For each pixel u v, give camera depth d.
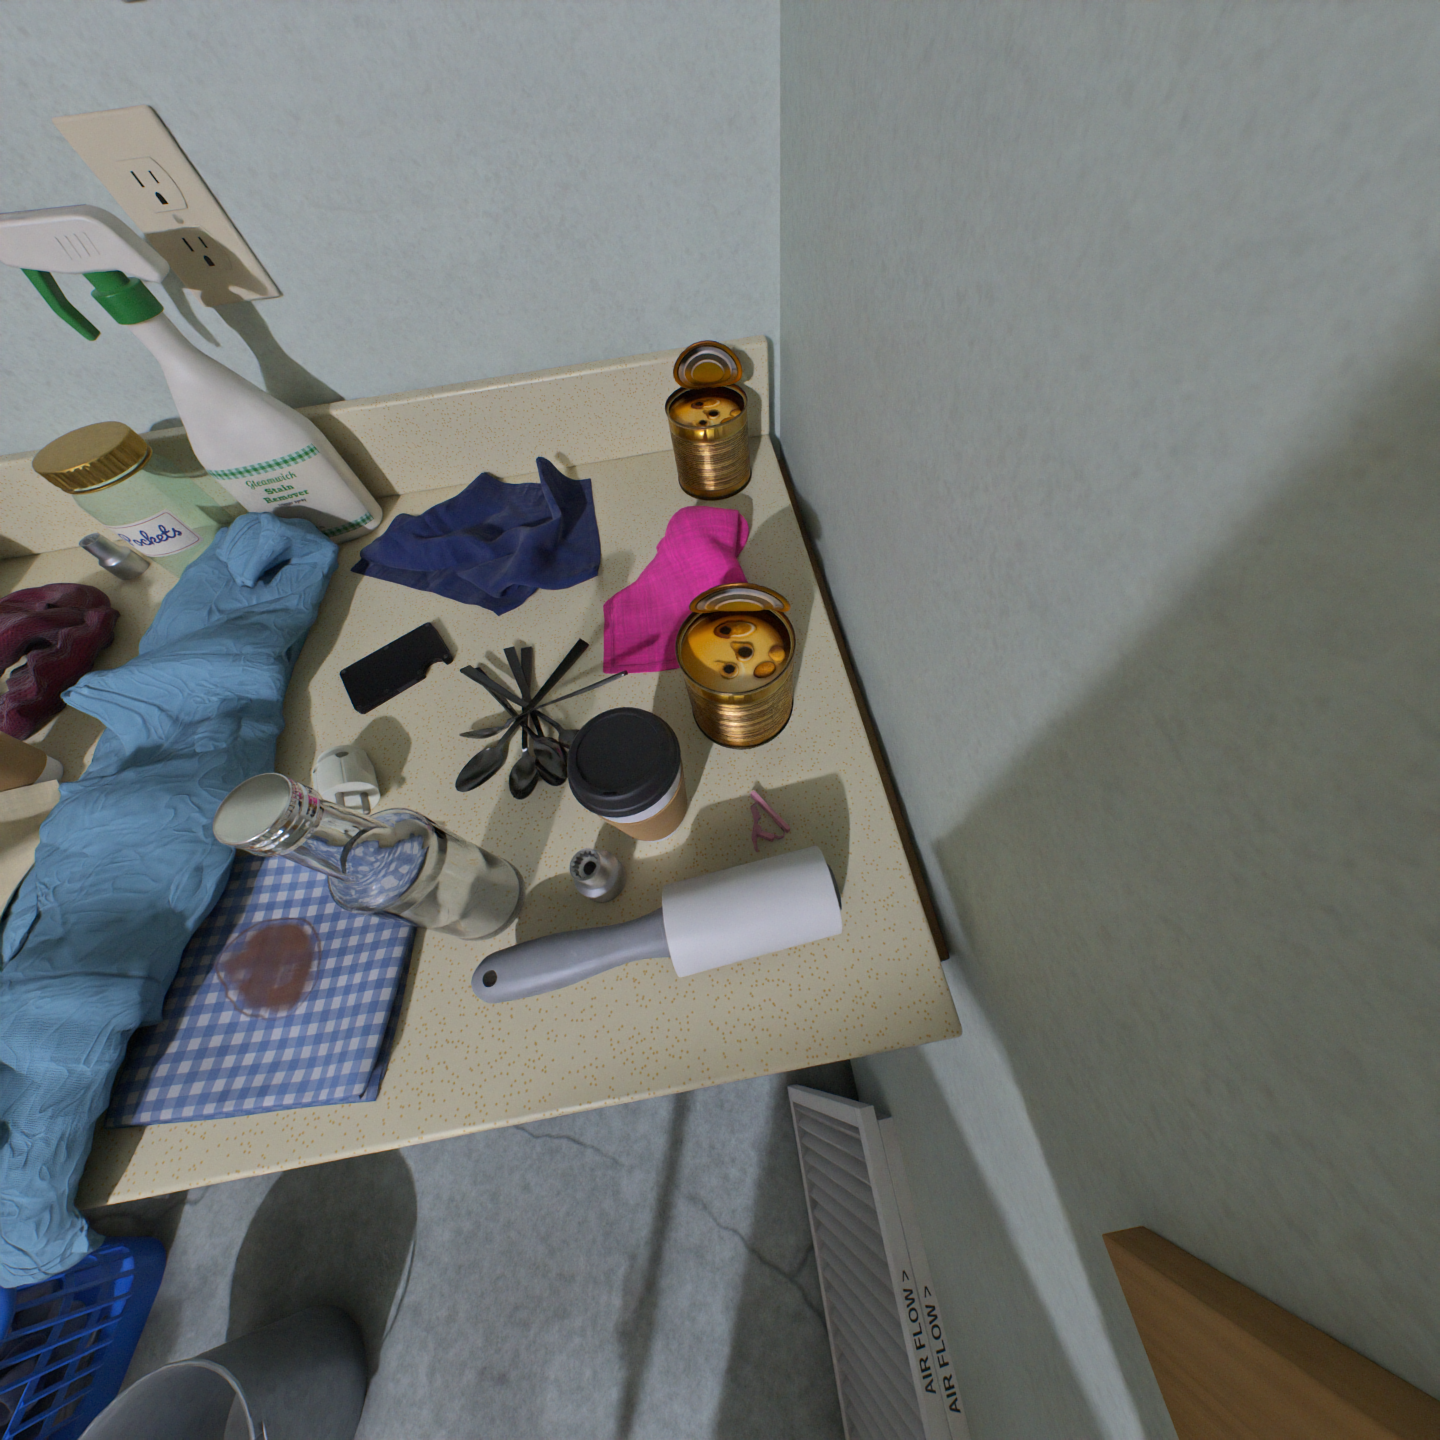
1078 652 0.178
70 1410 0.840
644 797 0.274
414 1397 0.829
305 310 0.474
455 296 0.483
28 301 0.440
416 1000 0.322
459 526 0.545
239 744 0.392
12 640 0.440
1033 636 0.201
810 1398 0.800
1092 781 0.182
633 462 0.599
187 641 0.405
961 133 0.193
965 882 0.307
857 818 0.363
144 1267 0.901
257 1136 0.292
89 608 0.503
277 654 0.432
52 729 0.454
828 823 0.362
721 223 0.470
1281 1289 0.140
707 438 0.494
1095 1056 0.207
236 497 0.497
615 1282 0.881
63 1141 0.266
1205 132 0.111
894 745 0.399
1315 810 0.112
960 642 0.262
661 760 0.277
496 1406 0.818
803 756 0.390
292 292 0.462
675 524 0.467
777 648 0.356
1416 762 0.094
